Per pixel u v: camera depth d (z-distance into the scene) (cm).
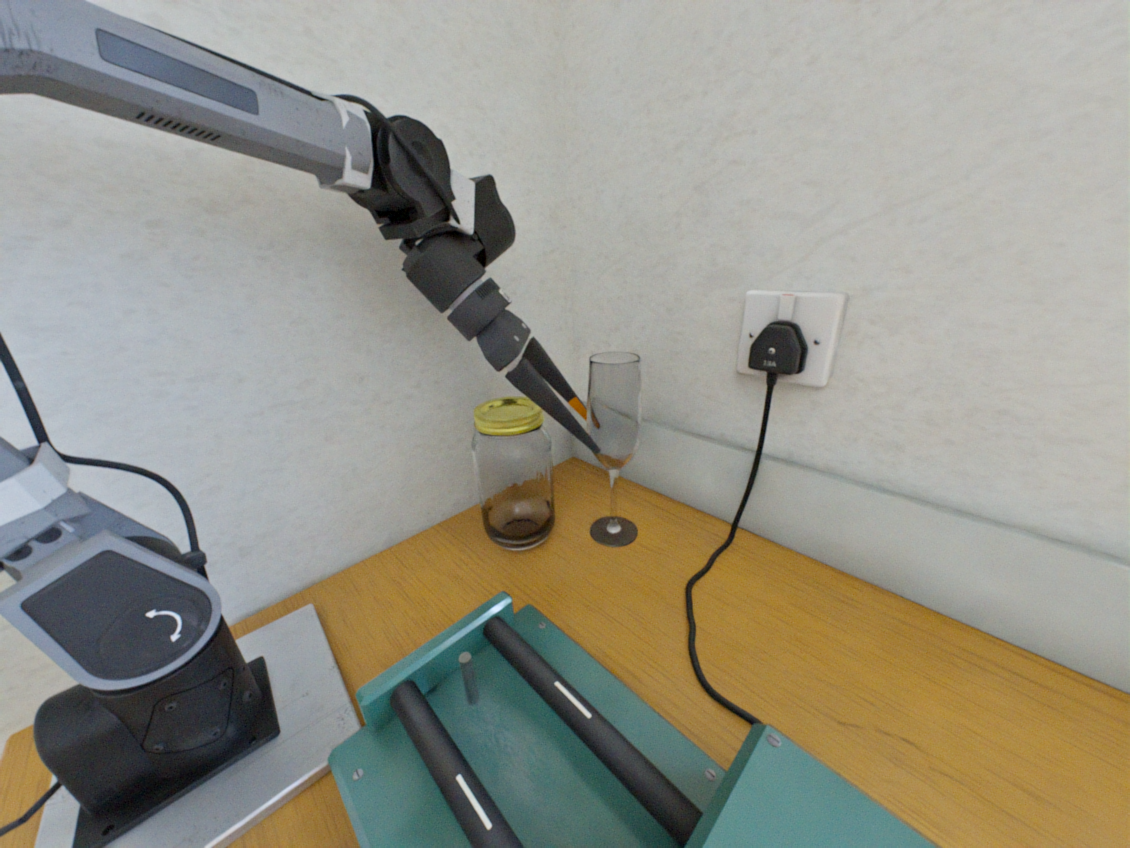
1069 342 28.9
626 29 44.5
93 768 23.6
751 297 40.6
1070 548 29.9
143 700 23.7
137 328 31.5
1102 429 29.0
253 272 35.5
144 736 24.6
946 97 29.7
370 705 25.8
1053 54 26.0
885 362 36.8
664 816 20.3
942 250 32.1
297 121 24.9
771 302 39.4
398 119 29.8
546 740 26.0
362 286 41.8
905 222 33.2
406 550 48.1
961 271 31.7
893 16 30.3
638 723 26.7
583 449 65.9
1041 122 27.0
